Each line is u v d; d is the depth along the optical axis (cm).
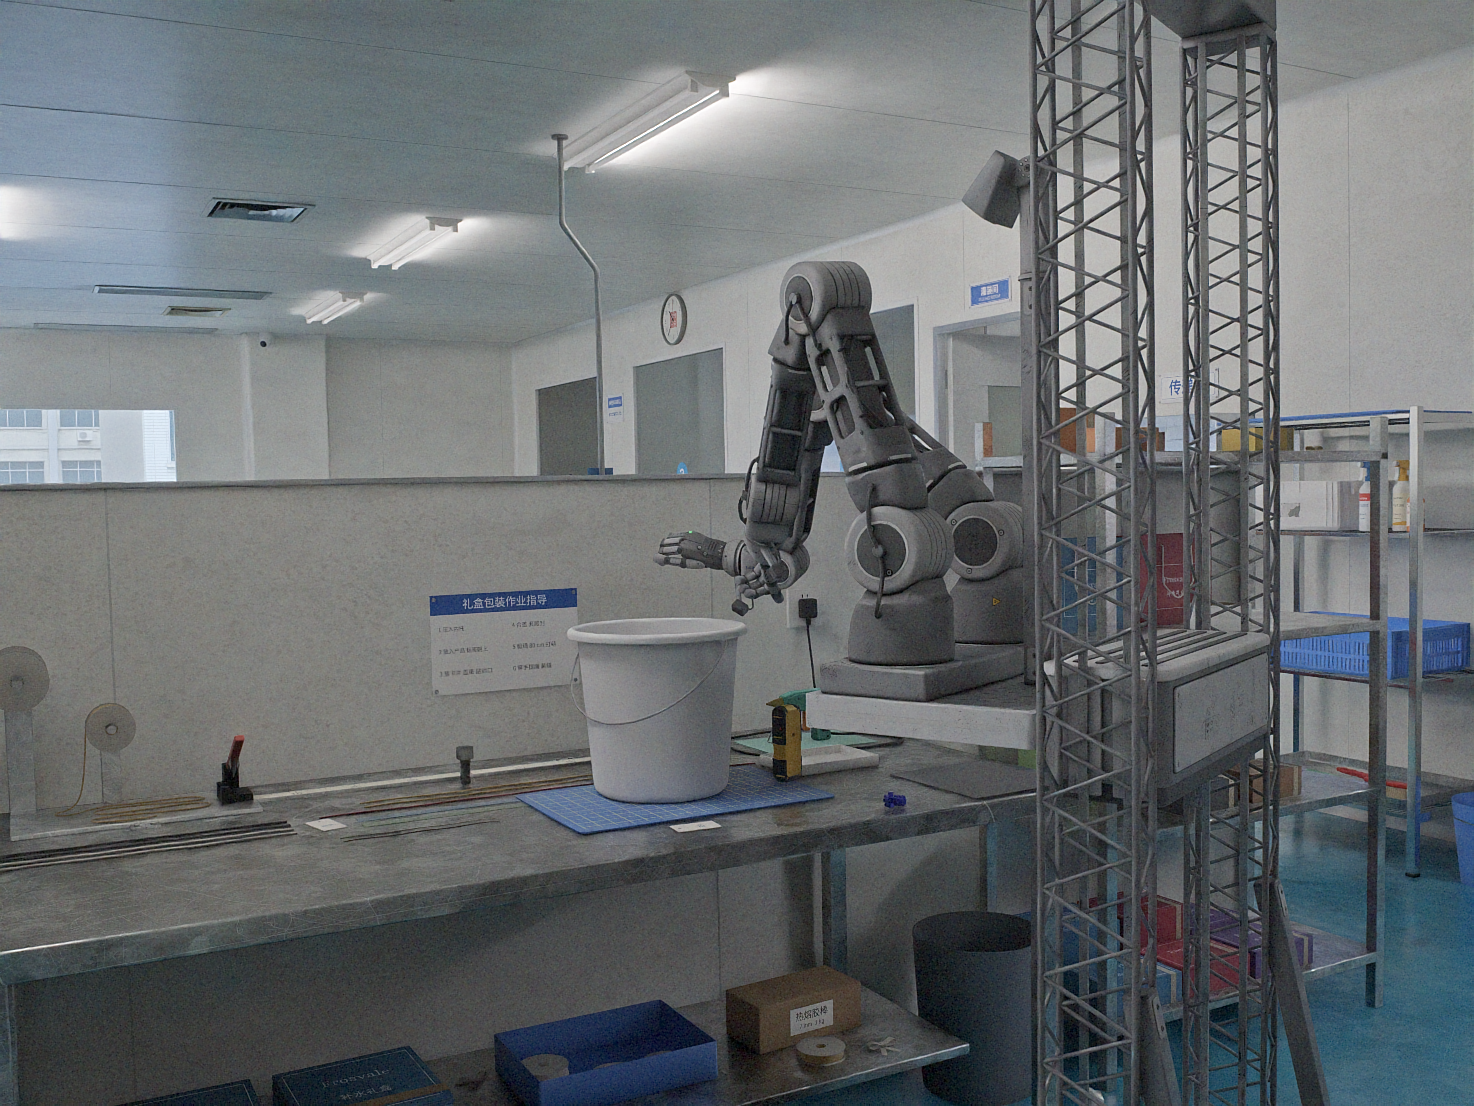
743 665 288.2
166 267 840.1
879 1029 265.0
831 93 503.4
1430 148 471.7
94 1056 230.6
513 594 263.2
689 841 196.8
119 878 182.2
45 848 198.7
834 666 179.6
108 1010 231.5
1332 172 507.4
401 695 253.9
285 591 243.2
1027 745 162.6
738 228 760.2
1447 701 475.7
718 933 287.6
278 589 242.6
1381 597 319.4
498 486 261.3
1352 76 490.3
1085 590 156.6
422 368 1268.0
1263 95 185.2
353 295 960.8
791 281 185.1
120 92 479.4
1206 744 164.3
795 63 466.9
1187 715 158.3
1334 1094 279.2
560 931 270.6
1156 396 590.8
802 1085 240.6
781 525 205.1
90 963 156.7
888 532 176.0
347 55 446.9
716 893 287.1
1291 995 190.8
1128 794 154.8
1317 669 464.0
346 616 248.5
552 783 237.1
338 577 247.6
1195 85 190.9
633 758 217.9
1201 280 191.5
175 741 235.3
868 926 305.8
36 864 188.5
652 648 214.8
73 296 945.7
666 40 440.2
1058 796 159.1
